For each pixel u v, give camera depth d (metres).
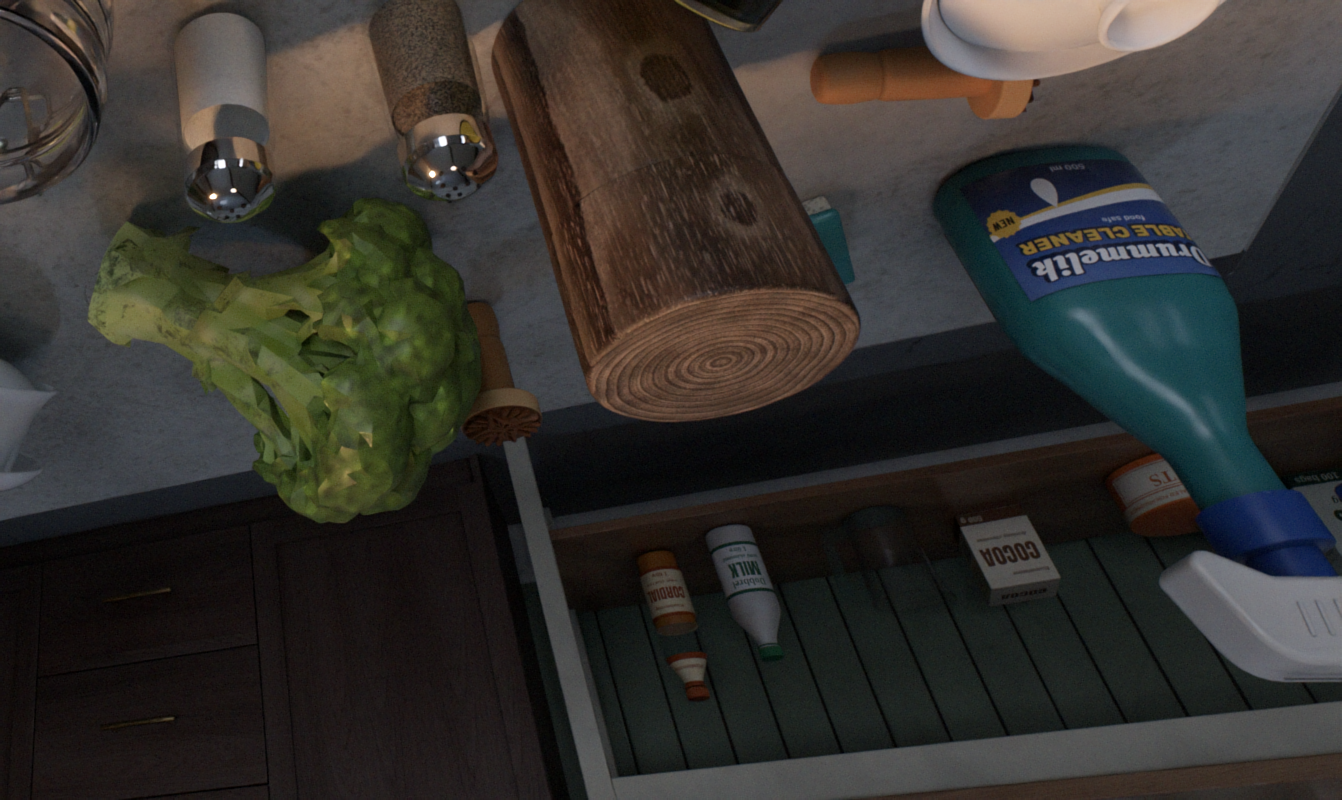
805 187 0.520
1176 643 2.091
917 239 0.554
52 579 2.579
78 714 2.361
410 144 0.378
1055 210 0.477
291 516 2.475
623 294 0.336
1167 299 0.445
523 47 0.416
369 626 2.242
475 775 2.012
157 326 0.485
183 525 2.566
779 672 2.308
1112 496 1.976
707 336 0.334
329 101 0.468
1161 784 1.572
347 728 2.144
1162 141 0.500
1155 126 0.492
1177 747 1.618
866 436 2.361
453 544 2.275
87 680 2.399
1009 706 2.131
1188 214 0.543
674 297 0.323
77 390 0.652
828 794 1.742
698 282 0.321
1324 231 1.820
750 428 2.320
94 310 0.492
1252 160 0.512
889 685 2.223
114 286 0.480
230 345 0.480
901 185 0.520
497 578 2.193
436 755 2.056
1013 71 0.370
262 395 0.496
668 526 2.104
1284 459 1.935
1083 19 0.334
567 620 2.028
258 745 2.181
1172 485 1.866
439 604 2.215
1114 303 0.448
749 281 0.316
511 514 2.638
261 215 0.527
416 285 0.446
